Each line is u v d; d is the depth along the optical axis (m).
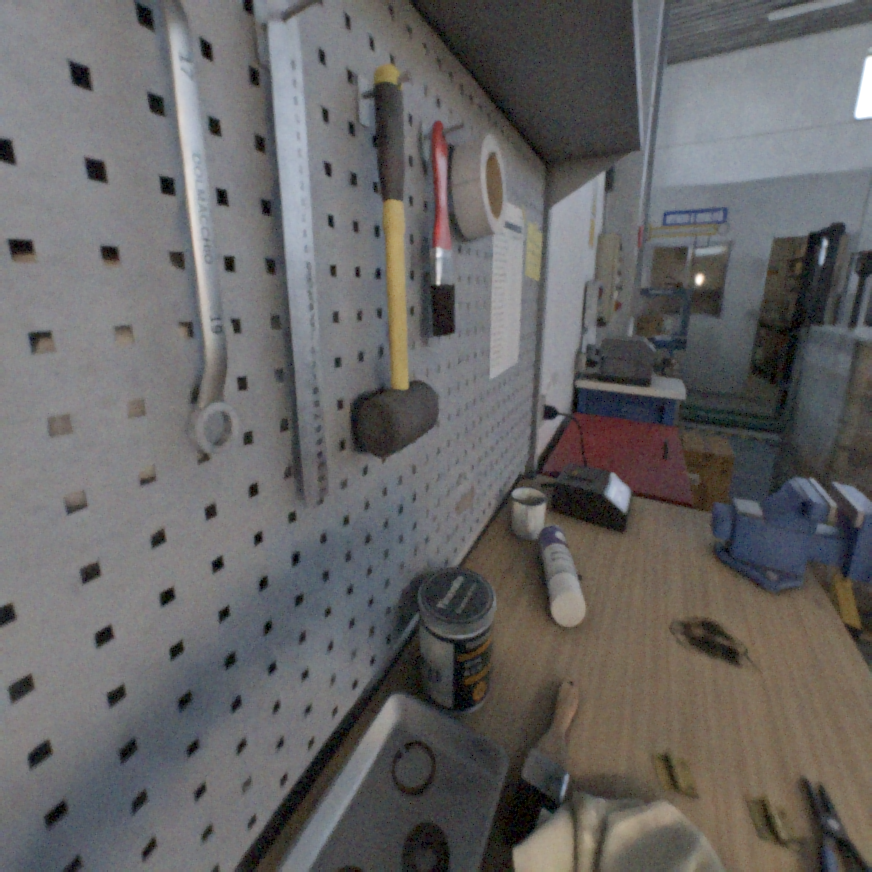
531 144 0.925
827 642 0.682
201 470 0.294
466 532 0.808
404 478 0.562
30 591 0.215
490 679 0.585
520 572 0.844
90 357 0.228
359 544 0.481
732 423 4.932
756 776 0.493
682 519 1.045
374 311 0.461
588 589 0.798
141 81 0.236
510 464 1.055
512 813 0.441
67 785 0.239
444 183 0.514
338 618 0.459
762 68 8.072
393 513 0.545
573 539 0.957
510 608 0.748
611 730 0.542
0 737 0.210
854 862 0.419
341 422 0.429
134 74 0.233
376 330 0.468
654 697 0.587
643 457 1.455
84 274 0.221
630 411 2.077
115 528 0.248
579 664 0.638
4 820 0.215
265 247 0.323
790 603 0.767
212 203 0.281
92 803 0.252
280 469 0.360
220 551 0.314
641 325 6.379
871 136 7.548
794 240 8.298
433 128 0.494
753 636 0.693
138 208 0.241
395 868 0.410
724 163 8.630
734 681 0.612
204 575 0.304
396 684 0.603
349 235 0.410
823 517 0.757
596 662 0.641
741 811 0.459
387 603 0.555
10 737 0.213
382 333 0.479
